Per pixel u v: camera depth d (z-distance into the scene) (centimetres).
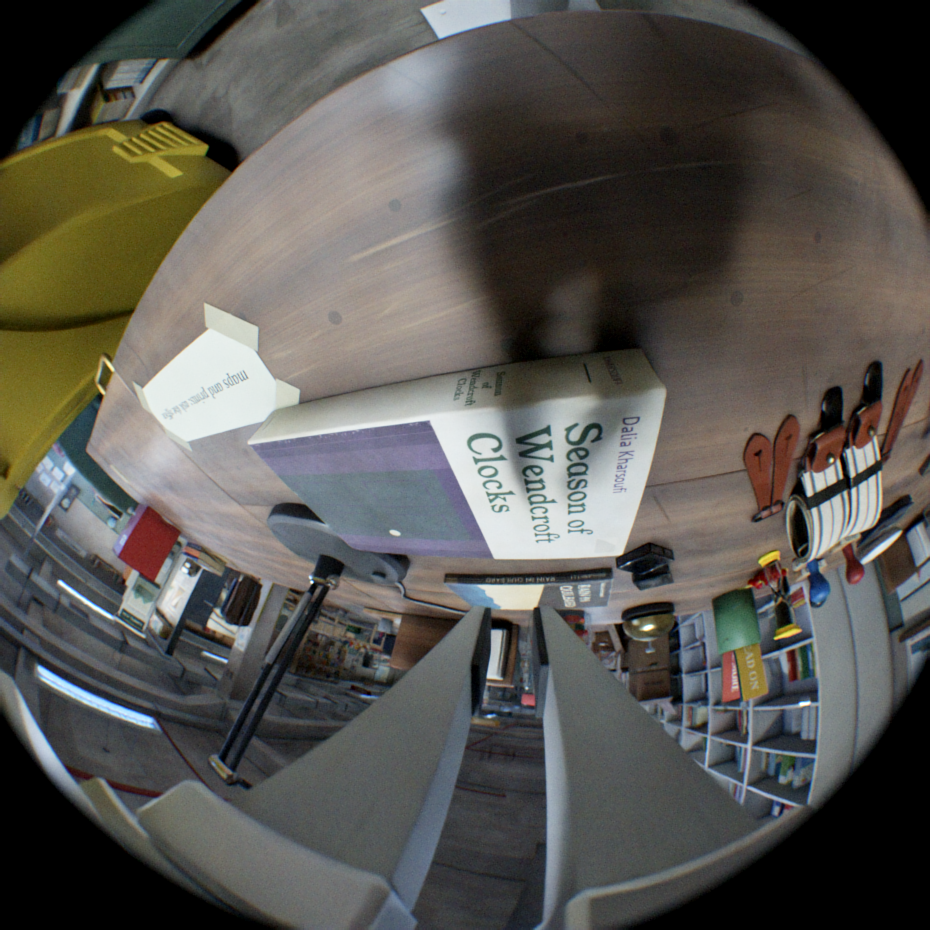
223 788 105.0
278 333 12.8
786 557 20.6
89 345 39.8
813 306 5.9
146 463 33.3
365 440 12.6
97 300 36.3
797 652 57.5
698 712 142.4
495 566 27.7
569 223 7.7
